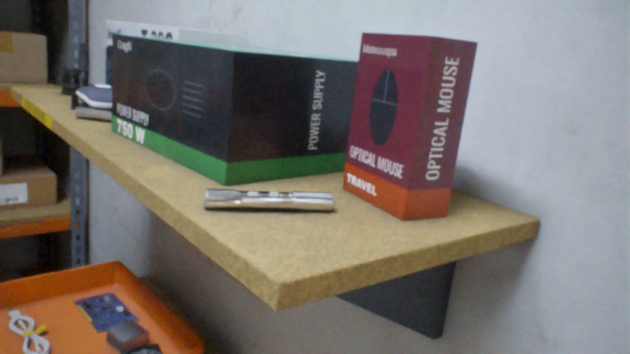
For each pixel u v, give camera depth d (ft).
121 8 3.881
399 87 1.241
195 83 1.445
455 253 1.179
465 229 1.239
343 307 2.098
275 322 2.512
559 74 1.341
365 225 1.191
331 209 1.245
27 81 4.561
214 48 1.357
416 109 1.191
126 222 4.160
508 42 1.446
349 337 2.083
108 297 3.280
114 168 1.503
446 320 1.690
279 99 1.430
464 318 1.633
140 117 1.732
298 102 1.480
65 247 5.926
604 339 1.302
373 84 1.332
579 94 1.305
